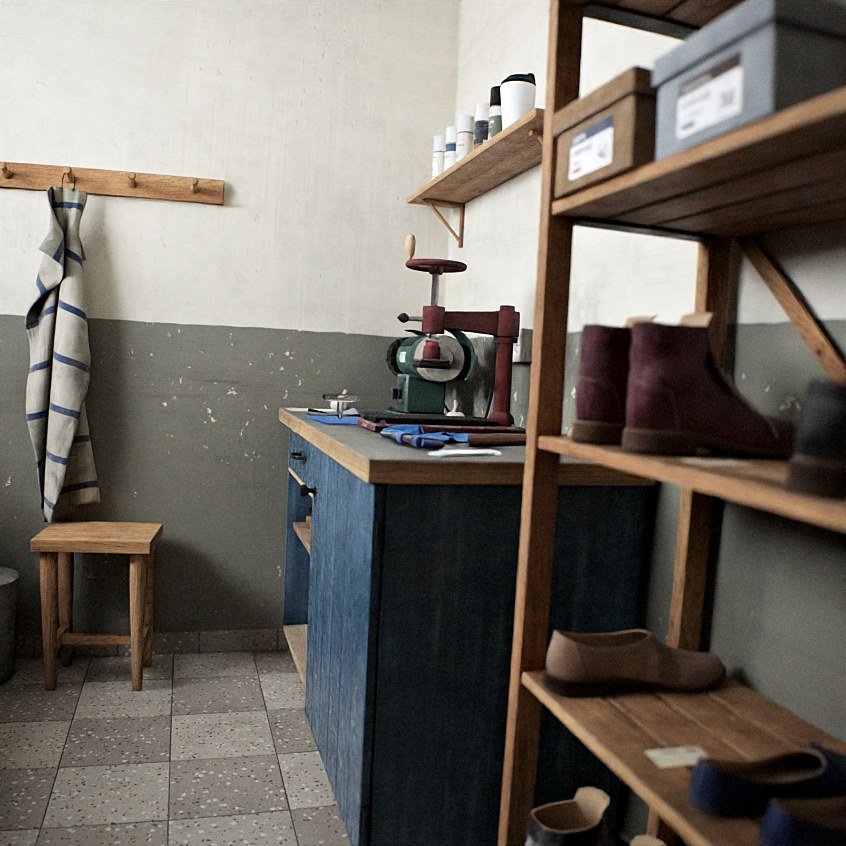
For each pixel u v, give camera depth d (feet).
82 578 7.815
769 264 3.726
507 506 4.441
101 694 7.032
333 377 8.386
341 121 8.152
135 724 6.500
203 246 7.870
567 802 3.869
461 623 4.425
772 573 3.748
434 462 4.255
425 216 8.515
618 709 3.514
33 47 7.211
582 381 3.483
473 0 8.096
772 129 2.260
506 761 3.997
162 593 8.065
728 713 3.471
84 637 7.320
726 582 4.079
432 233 8.556
